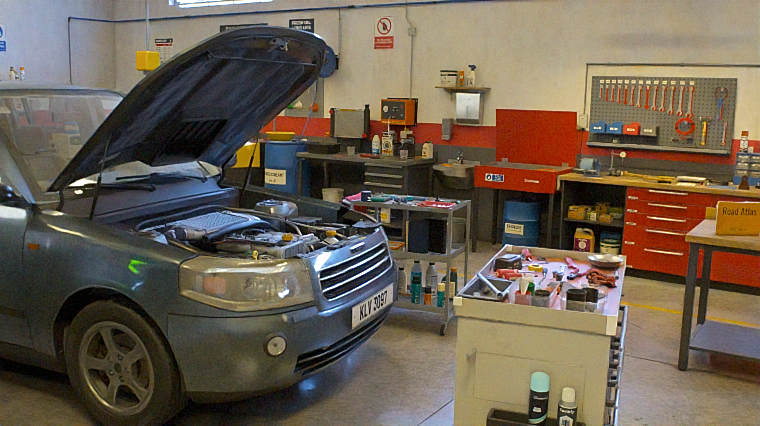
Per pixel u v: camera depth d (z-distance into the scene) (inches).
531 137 299.81
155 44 424.05
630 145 275.38
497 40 306.03
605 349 91.32
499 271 113.45
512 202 289.77
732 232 166.31
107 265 128.56
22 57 395.41
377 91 342.57
